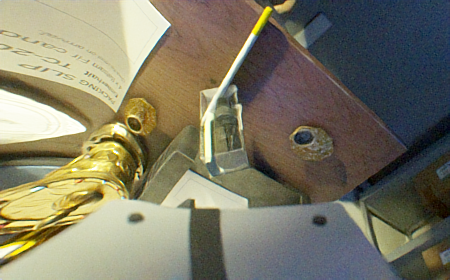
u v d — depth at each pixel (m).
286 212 0.126
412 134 1.519
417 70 1.319
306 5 1.092
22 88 0.345
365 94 1.341
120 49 0.333
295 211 0.127
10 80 0.340
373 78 1.304
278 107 0.426
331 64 1.234
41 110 0.354
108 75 0.347
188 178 0.462
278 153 0.471
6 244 0.404
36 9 0.301
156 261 0.073
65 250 0.080
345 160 0.503
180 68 0.371
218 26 0.353
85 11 0.302
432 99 1.420
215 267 0.080
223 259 0.087
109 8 0.303
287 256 0.096
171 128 0.415
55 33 0.312
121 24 0.316
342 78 1.278
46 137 0.377
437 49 1.279
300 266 0.092
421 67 1.314
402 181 1.468
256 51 0.377
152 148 0.427
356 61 1.246
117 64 0.343
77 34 0.314
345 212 0.131
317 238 0.109
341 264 0.095
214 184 0.477
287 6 0.847
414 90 1.374
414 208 1.603
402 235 1.712
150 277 0.068
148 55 0.352
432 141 1.568
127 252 0.076
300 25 1.127
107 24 0.312
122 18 0.313
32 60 0.327
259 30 0.356
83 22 0.308
